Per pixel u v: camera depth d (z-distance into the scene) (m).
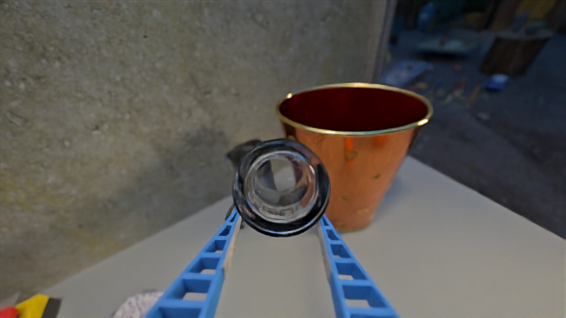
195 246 0.500
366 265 0.409
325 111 0.392
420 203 0.496
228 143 0.503
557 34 3.207
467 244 0.410
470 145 1.656
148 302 0.415
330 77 0.549
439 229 0.441
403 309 0.347
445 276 0.374
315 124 0.410
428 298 0.354
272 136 0.564
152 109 0.375
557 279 0.347
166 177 0.470
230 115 0.463
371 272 0.398
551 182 1.293
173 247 0.507
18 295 0.439
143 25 0.305
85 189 0.395
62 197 0.383
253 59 0.417
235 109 0.460
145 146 0.407
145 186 0.456
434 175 0.555
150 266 0.478
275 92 0.488
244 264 0.448
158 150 0.424
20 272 0.423
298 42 0.446
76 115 0.325
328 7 0.435
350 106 0.373
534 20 3.359
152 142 0.409
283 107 0.352
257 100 0.476
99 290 0.453
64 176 0.365
